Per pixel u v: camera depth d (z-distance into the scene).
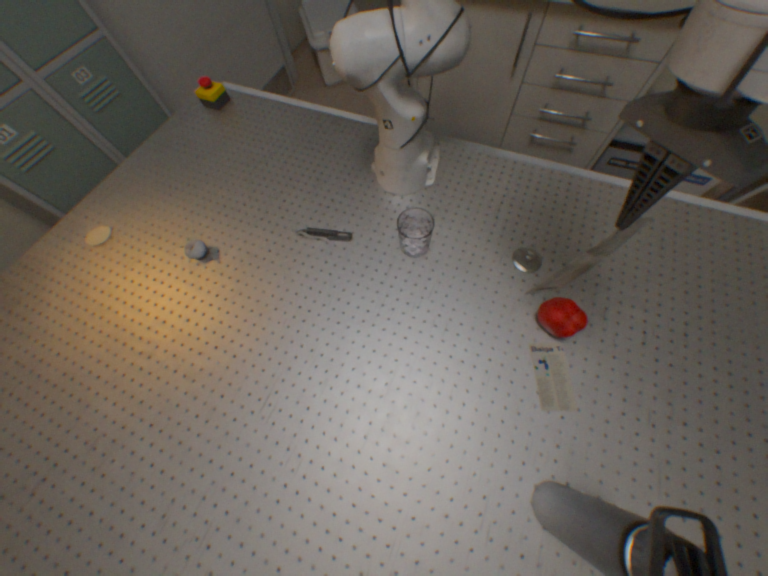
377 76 0.555
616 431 0.558
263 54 1.872
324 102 2.166
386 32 0.512
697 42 0.212
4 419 0.628
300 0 2.242
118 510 0.547
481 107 1.402
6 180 0.852
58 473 0.579
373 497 0.536
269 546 0.512
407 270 0.729
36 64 0.836
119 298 0.738
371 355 0.644
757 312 0.639
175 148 0.967
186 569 0.505
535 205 0.792
